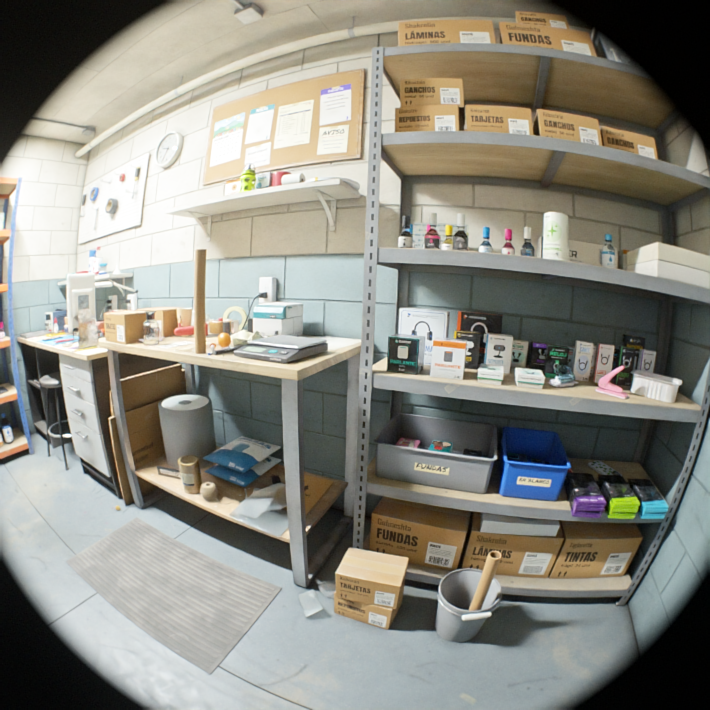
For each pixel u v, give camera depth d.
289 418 1.005
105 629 0.715
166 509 1.510
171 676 0.634
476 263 0.896
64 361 1.448
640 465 1.114
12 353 1.512
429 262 0.940
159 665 0.660
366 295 1.015
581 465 1.182
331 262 1.480
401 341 1.053
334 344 1.335
